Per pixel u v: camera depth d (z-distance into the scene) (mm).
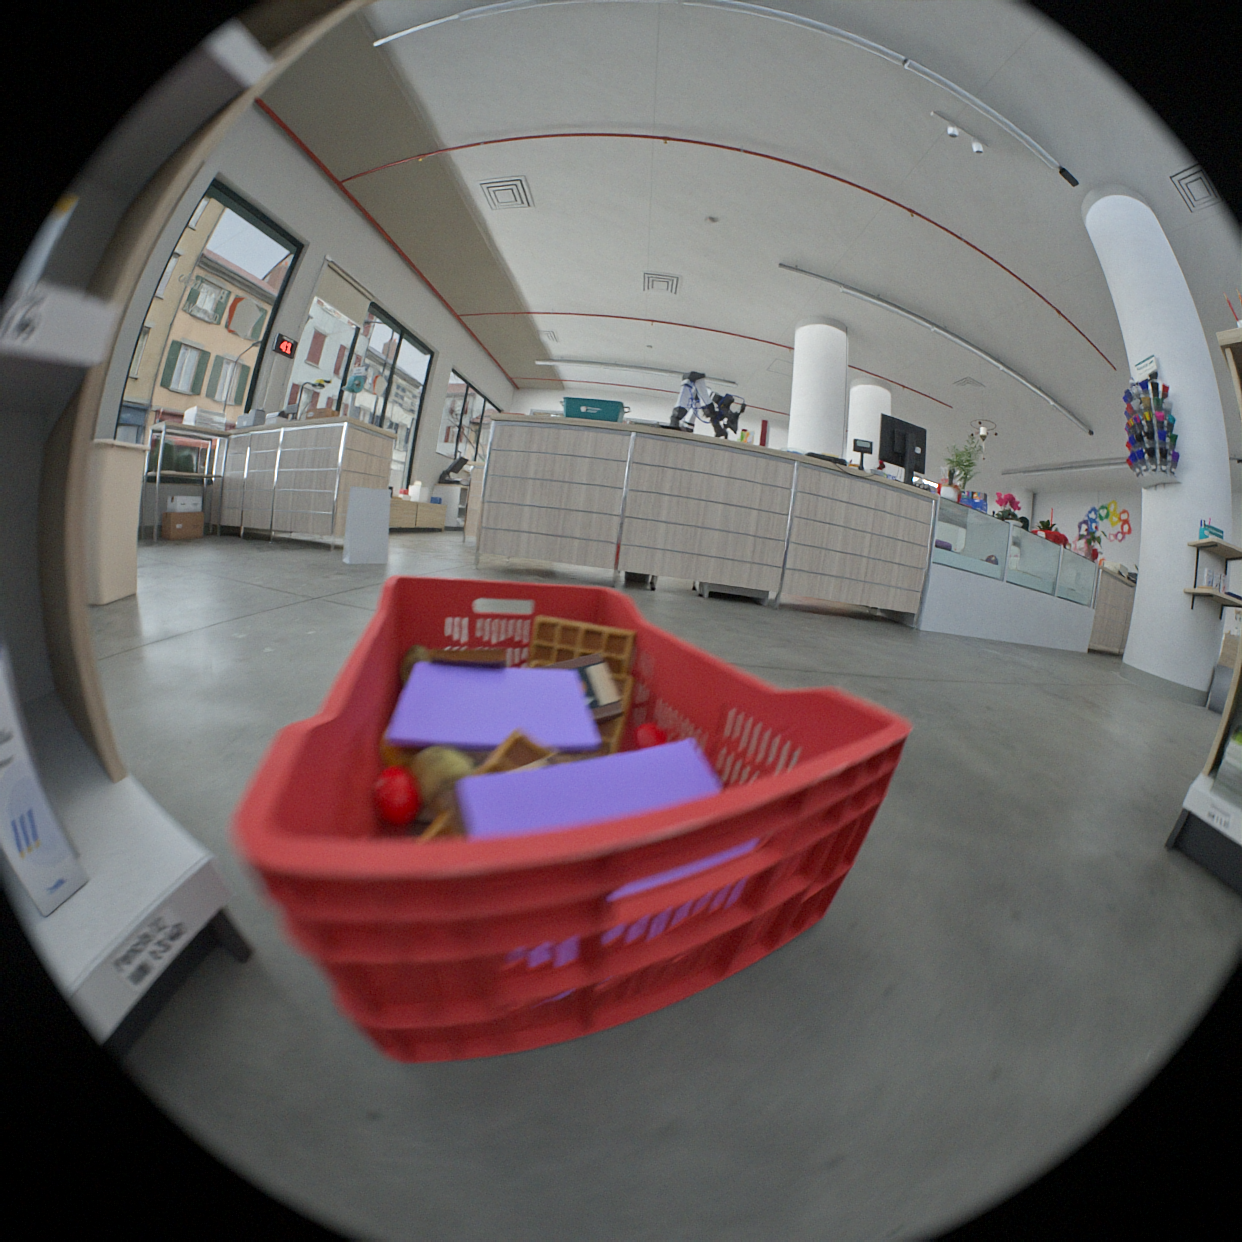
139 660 353
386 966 101
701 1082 124
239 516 2209
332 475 2193
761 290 4590
